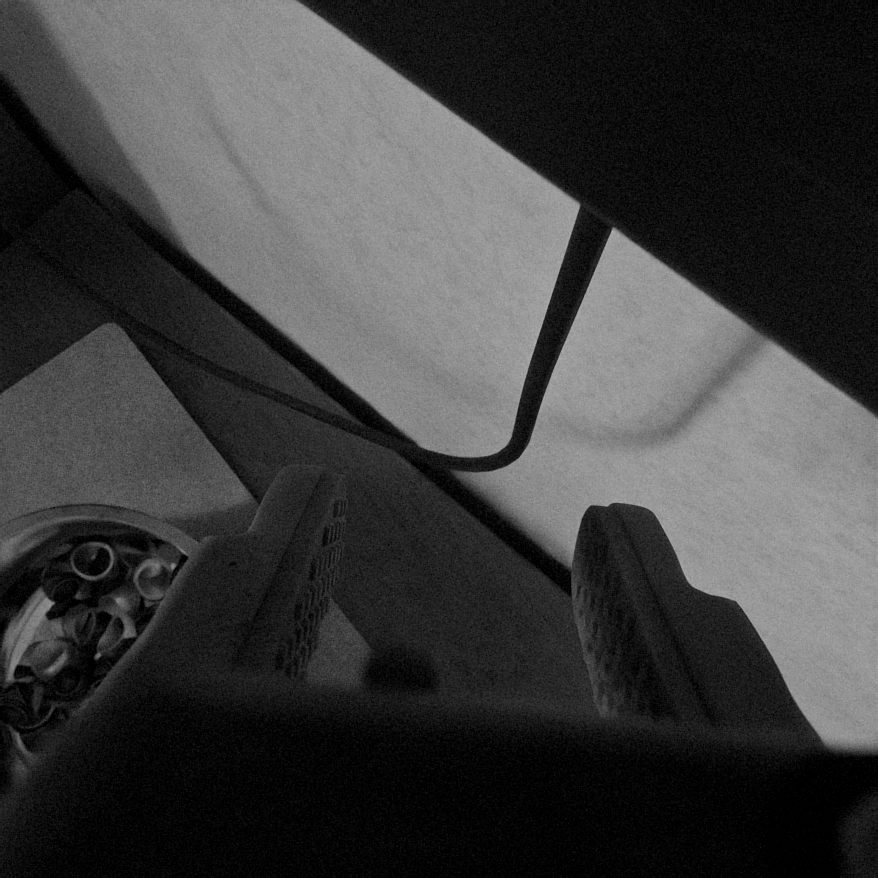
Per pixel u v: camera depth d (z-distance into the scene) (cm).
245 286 50.3
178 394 51.5
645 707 7.3
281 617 7.3
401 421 49.8
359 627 47.2
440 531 49.2
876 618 22.7
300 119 23.1
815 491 19.2
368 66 18.0
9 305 53.1
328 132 22.4
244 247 41.6
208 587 7.6
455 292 25.4
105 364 51.5
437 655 46.9
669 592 8.5
